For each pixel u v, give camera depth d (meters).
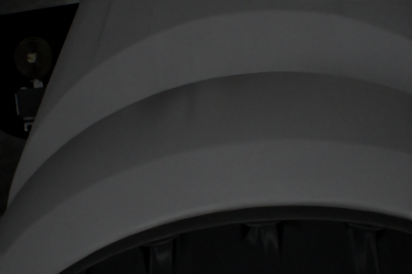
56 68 0.141
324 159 0.085
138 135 0.094
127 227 0.086
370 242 0.080
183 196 0.085
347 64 0.110
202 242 0.080
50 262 0.089
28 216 0.095
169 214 0.085
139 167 0.088
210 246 0.080
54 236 0.090
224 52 0.111
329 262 0.077
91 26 0.136
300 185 0.084
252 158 0.086
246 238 0.080
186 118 0.093
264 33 0.111
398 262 0.078
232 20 0.113
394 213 0.084
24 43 0.547
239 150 0.086
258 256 0.079
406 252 0.079
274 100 0.093
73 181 0.093
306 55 0.110
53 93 0.127
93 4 0.147
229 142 0.087
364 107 0.093
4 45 0.557
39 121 0.123
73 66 0.127
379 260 0.078
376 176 0.085
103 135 0.098
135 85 0.113
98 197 0.089
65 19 0.546
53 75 0.140
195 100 0.096
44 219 0.091
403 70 0.112
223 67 0.110
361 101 0.094
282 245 0.079
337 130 0.088
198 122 0.091
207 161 0.086
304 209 0.082
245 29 0.112
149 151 0.090
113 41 0.121
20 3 0.559
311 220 0.081
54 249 0.089
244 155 0.086
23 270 0.091
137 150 0.091
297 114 0.090
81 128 0.115
